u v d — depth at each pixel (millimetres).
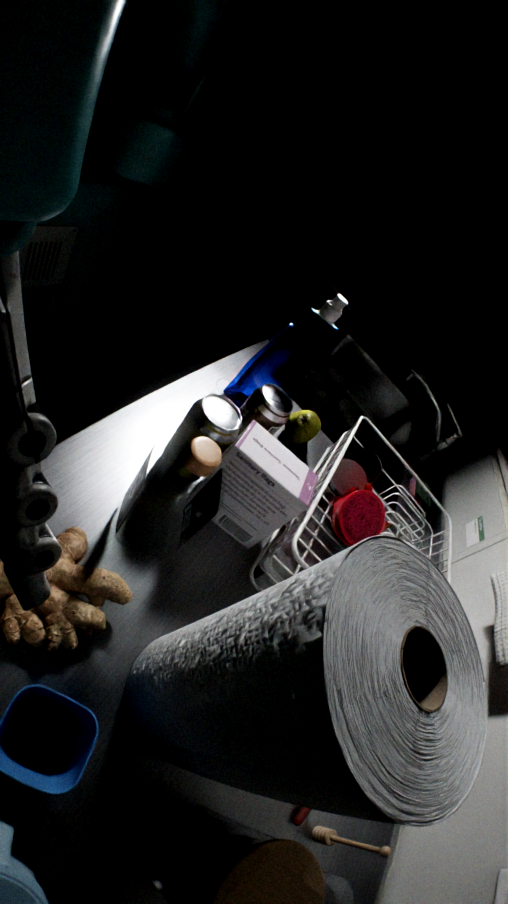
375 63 1652
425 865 263
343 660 123
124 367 1655
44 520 99
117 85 711
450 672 160
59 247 399
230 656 169
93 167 358
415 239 2357
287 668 130
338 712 109
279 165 2419
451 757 129
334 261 2375
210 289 1329
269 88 2033
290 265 1262
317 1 1443
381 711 120
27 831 182
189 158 2632
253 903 154
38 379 1314
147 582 372
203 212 1049
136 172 378
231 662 166
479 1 698
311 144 2223
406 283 2582
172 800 264
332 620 130
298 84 1945
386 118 1894
